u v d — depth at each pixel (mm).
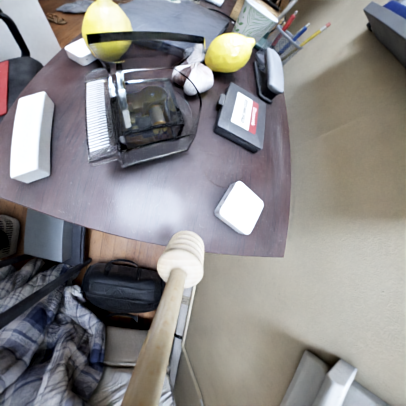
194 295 679
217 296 480
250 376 206
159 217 142
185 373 480
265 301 283
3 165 75
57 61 101
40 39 321
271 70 188
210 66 176
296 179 302
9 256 443
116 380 246
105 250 733
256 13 131
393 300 79
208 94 184
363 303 110
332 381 70
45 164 92
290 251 271
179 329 656
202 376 357
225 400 217
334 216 198
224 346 337
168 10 157
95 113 85
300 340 166
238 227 155
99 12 63
